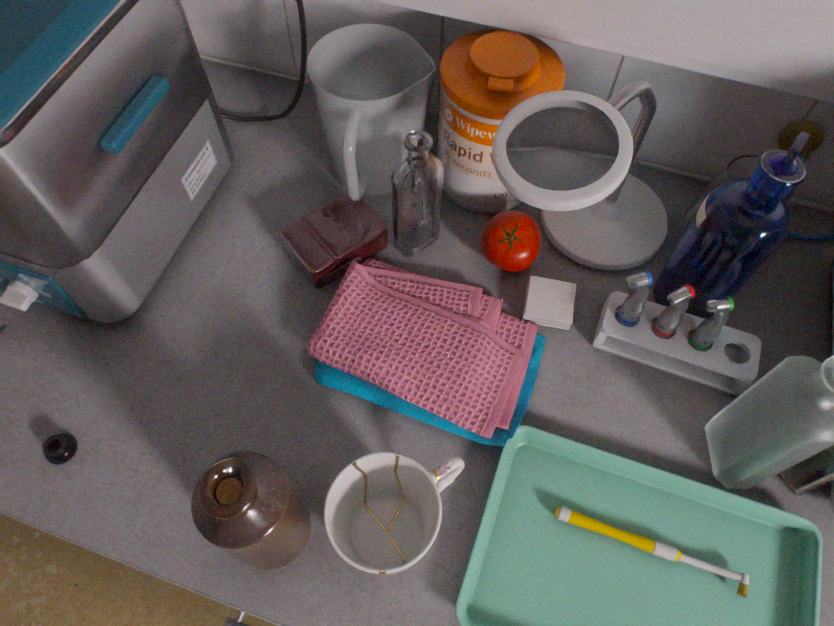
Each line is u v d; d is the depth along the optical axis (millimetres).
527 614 508
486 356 597
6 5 458
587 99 505
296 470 567
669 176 744
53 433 583
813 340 635
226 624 686
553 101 526
